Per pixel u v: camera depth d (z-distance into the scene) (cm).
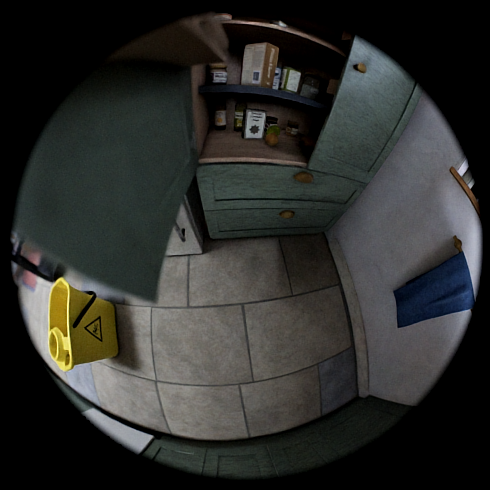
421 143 17.9
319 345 68.4
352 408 31.0
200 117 37.4
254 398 50.0
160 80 9.6
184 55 6.4
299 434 26.4
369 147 36.1
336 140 36.6
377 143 33.3
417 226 33.0
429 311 20.3
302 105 56.6
